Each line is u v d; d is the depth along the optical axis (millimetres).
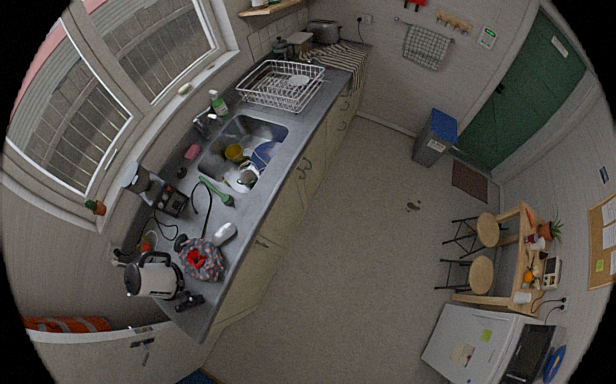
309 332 1289
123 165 566
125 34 670
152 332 482
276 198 759
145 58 1090
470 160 1746
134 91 477
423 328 1214
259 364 1187
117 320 557
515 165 1226
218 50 767
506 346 420
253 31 796
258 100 951
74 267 316
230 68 835
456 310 1040
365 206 1632
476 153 1665
